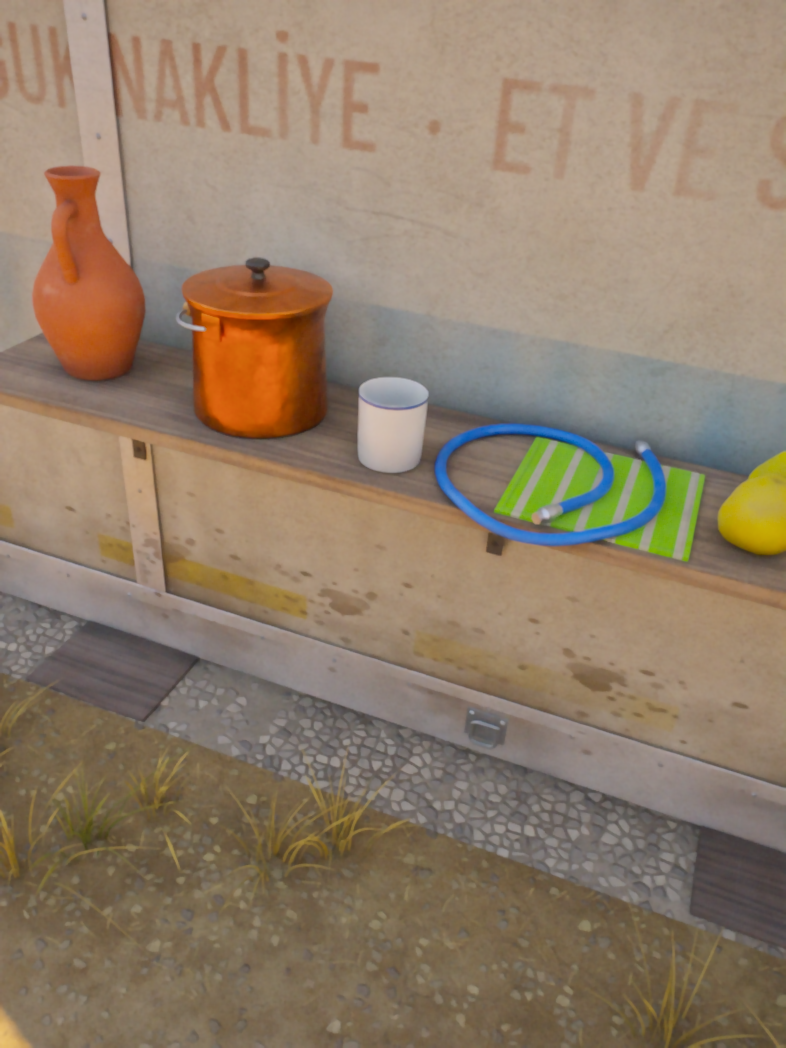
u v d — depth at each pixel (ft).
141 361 4.141
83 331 3.710
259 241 3.882
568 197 3.307
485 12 3.104
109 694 5.113
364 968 3.852
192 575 5.141
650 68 3.003
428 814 4.560
